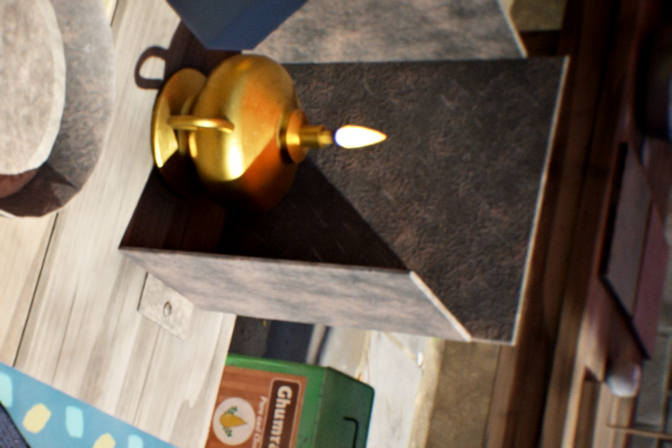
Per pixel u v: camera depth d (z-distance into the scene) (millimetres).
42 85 440
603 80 1808
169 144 589
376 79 641
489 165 592
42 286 525
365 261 607
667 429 3161
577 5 1882
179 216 617
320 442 1993
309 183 639
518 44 592
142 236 588
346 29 619
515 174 584
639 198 1868
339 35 627
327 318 591
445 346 3522
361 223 616
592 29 1856
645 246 1946
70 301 541
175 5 71
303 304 577
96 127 445
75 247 541
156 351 609
